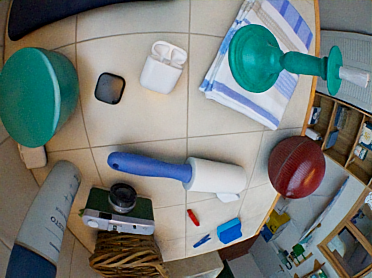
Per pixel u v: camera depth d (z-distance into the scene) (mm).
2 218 76
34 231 81
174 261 839
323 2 462
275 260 2248
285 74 215
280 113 247
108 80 162
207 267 801
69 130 178
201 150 254
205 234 393
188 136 236
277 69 155
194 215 330
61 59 117
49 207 118
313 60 103
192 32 169
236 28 163
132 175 240
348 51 671
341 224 1106
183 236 368
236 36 156
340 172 1236
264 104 229
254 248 3033
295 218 1945
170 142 232
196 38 174
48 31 106
